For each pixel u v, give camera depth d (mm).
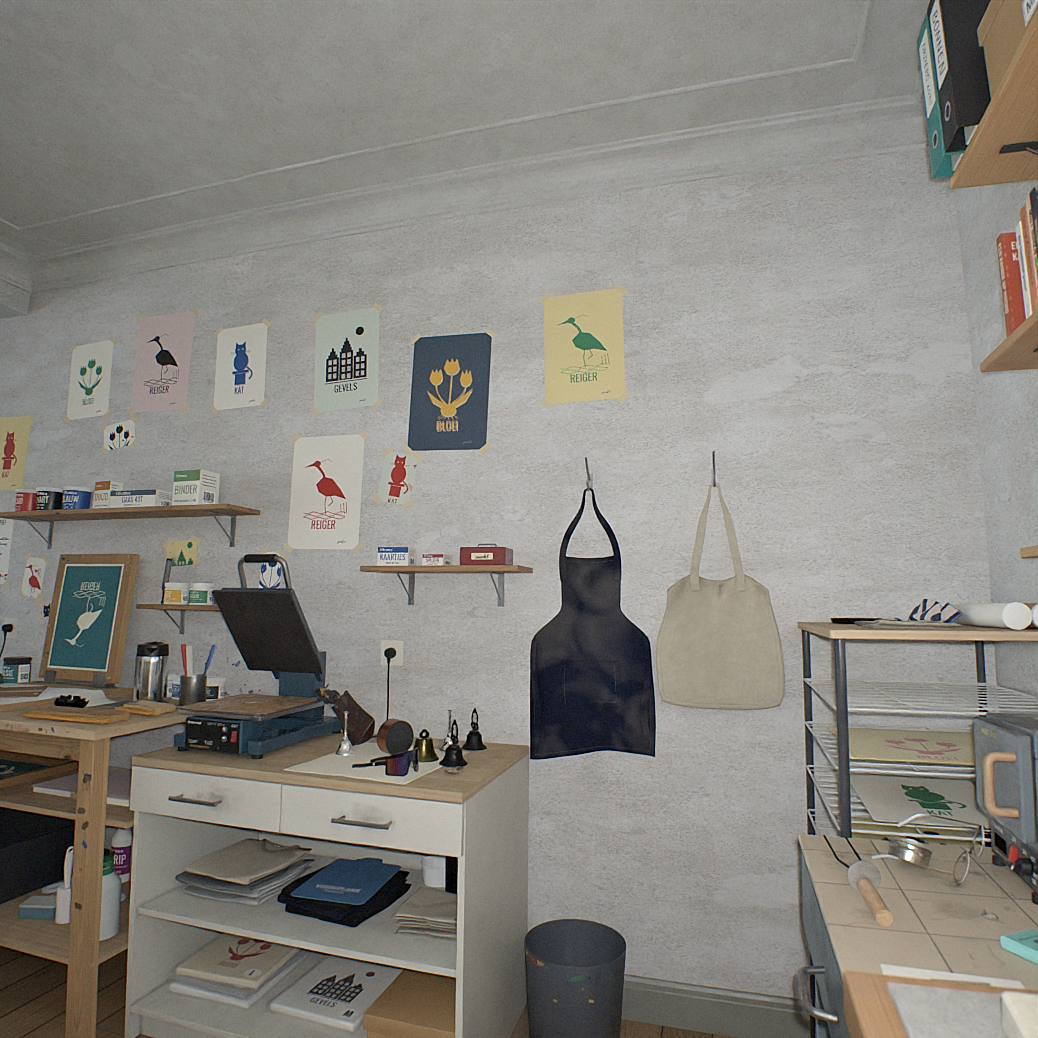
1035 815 950
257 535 2576
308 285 2660
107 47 1823
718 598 2041
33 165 2337
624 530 2178
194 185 2475
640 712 2077
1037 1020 427
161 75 1933
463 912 1585
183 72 1923
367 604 2406
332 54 1865
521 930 2017
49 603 2840
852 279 2074
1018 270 1174
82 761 1870
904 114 2023
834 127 2089
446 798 1612
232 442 2667
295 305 2665
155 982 1903
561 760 2141
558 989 1717
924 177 2049
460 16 1738
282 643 2188
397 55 1870
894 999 507
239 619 2179
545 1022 1731
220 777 1799
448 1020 1675
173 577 2666
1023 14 991
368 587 2413
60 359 3009
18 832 2556
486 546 2305
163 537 2706
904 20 1707
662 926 1991
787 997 1868
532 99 2039
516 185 2409
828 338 2072
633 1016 1964
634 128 2161
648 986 1967
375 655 2371
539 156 2301
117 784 2265
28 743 1956
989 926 876
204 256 2820
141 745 2610
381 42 1824
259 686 2490
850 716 1921
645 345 2237
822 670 1959
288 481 2567
